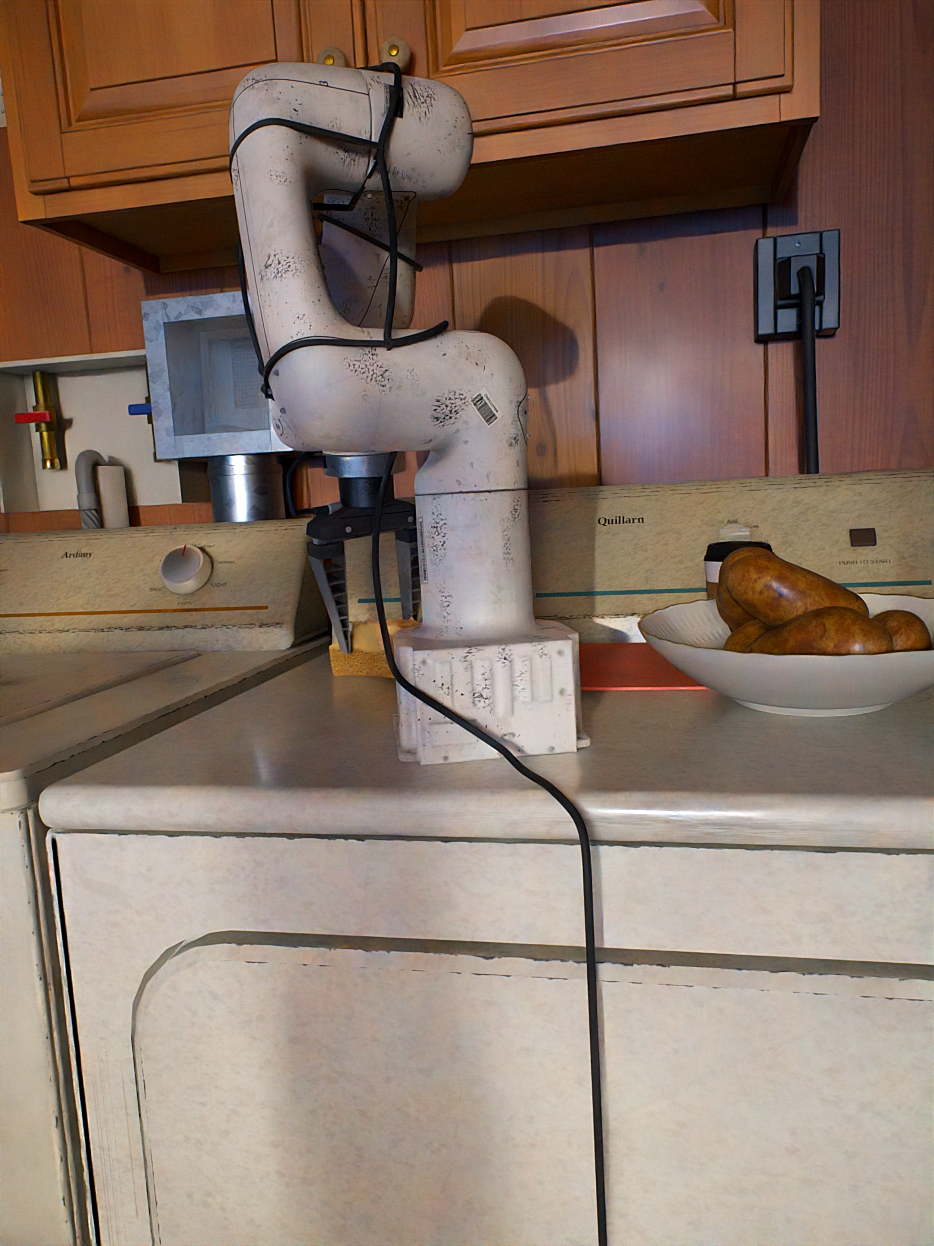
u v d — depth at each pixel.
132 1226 0.650
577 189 1.205
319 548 0.873
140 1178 0.643
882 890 0.513
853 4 1.188
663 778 0.555
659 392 1.302
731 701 0.742
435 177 0.682
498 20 0.976
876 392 1.245
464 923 0.567
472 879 0.562
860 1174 0.526
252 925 0.597
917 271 1.215
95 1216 0.655
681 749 0.614
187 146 1.061
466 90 0.991
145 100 1.070
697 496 1.093
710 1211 0.548
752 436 1.285
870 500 1.047
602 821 0.532
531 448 1.349
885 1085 0.516
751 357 1.271
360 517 0.881
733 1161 0.541
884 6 1.181
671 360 1.292
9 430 1.454
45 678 1.005
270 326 0.596
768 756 0.589
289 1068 0.593
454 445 0.636
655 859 0.537
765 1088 0.530
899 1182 0.522
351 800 0.564
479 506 0.630
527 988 0.551
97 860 0.614
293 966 0.582
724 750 0.607
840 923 0.520
